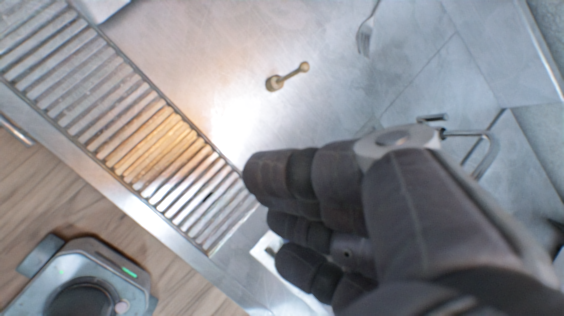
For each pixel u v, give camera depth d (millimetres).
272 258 422
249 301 416
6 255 991
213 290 1246
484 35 498
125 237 1116
